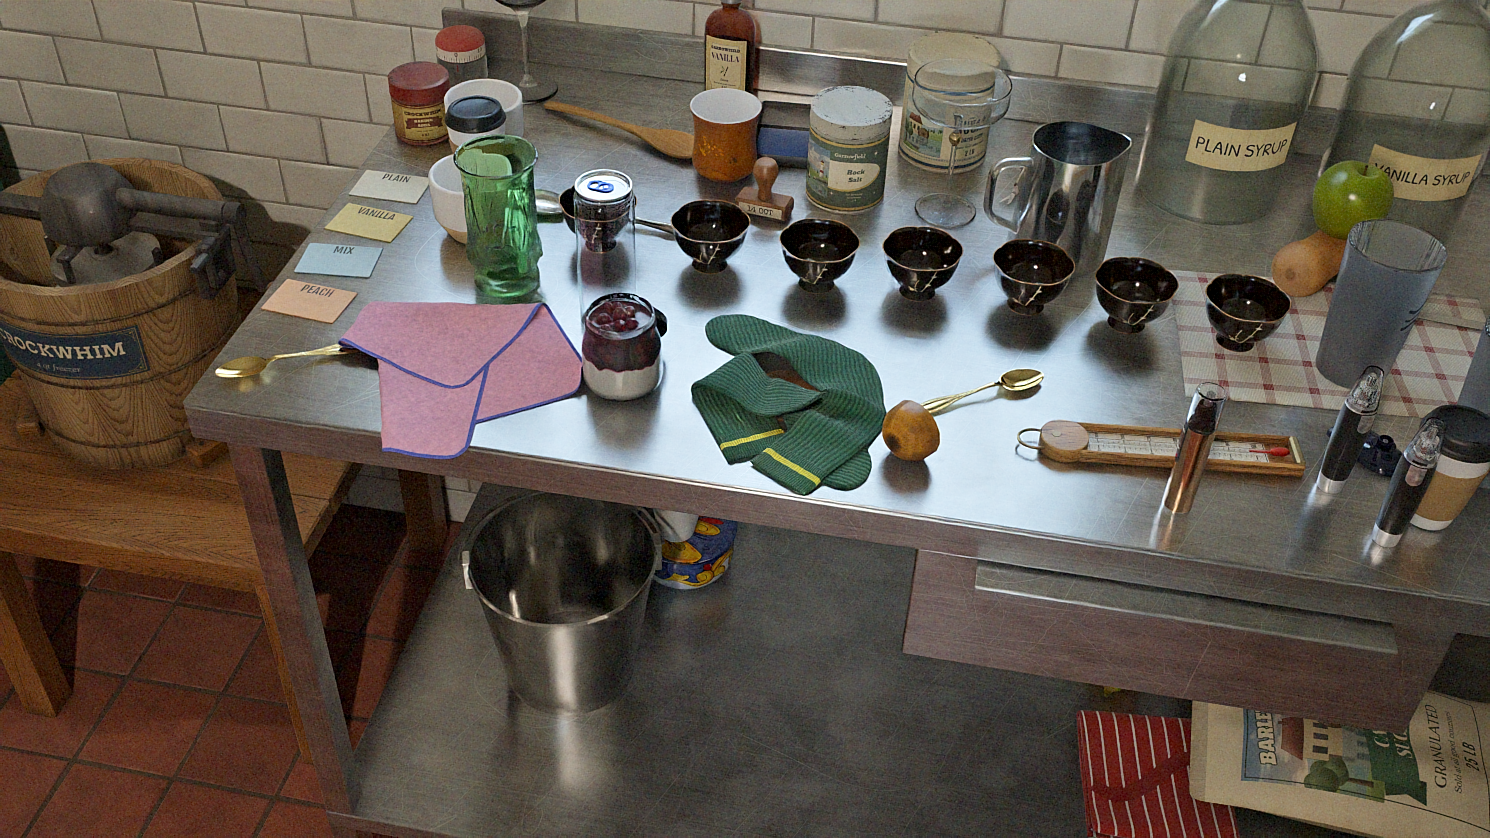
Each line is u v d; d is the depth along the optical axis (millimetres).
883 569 2182
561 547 2024
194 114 2060
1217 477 1323
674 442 1337
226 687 2228
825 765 1910
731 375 1373
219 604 2352
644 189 1666
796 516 1305
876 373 1417
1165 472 1326
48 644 2123
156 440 1896
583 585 2061
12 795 2068
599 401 1378
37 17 2005
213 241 1766
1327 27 1683
